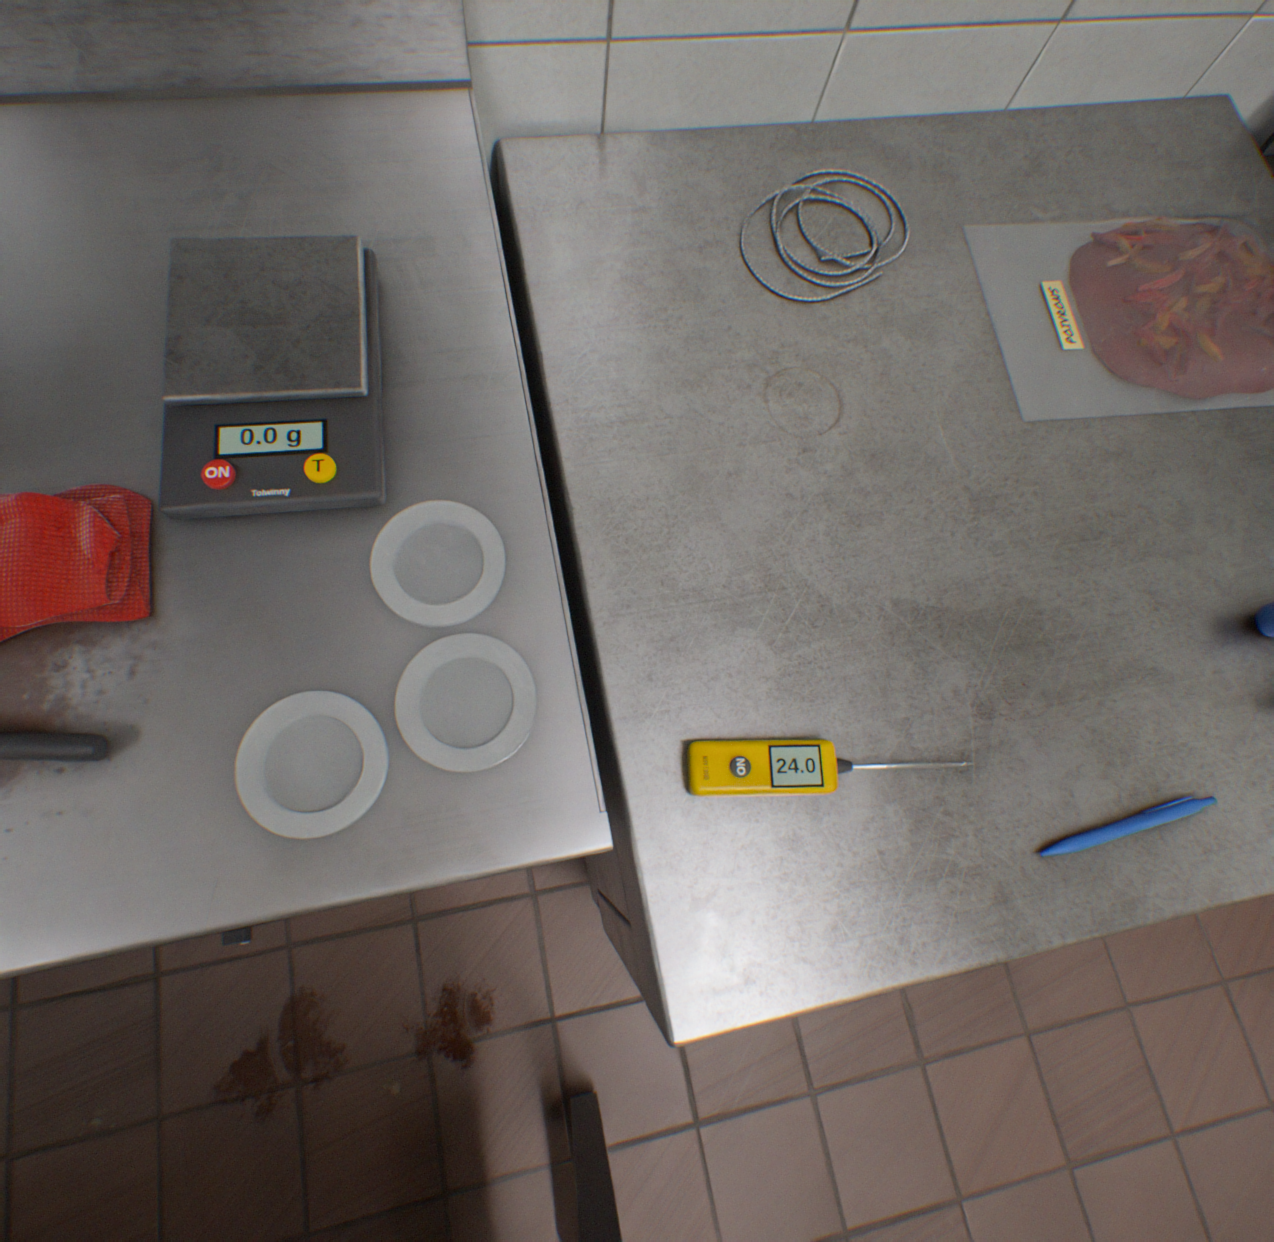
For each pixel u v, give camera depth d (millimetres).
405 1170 1104
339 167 520
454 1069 1150
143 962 1147
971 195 645
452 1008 1173
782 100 634
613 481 526
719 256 596
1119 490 571
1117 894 478
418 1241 1082
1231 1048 1283
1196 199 672
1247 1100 1261
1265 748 520
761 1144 1164
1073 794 495
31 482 431
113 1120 1086
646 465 533
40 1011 1116
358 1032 1151
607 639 492
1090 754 505
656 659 492
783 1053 1205
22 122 502
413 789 403
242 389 427
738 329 577
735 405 556
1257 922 1353
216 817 389
